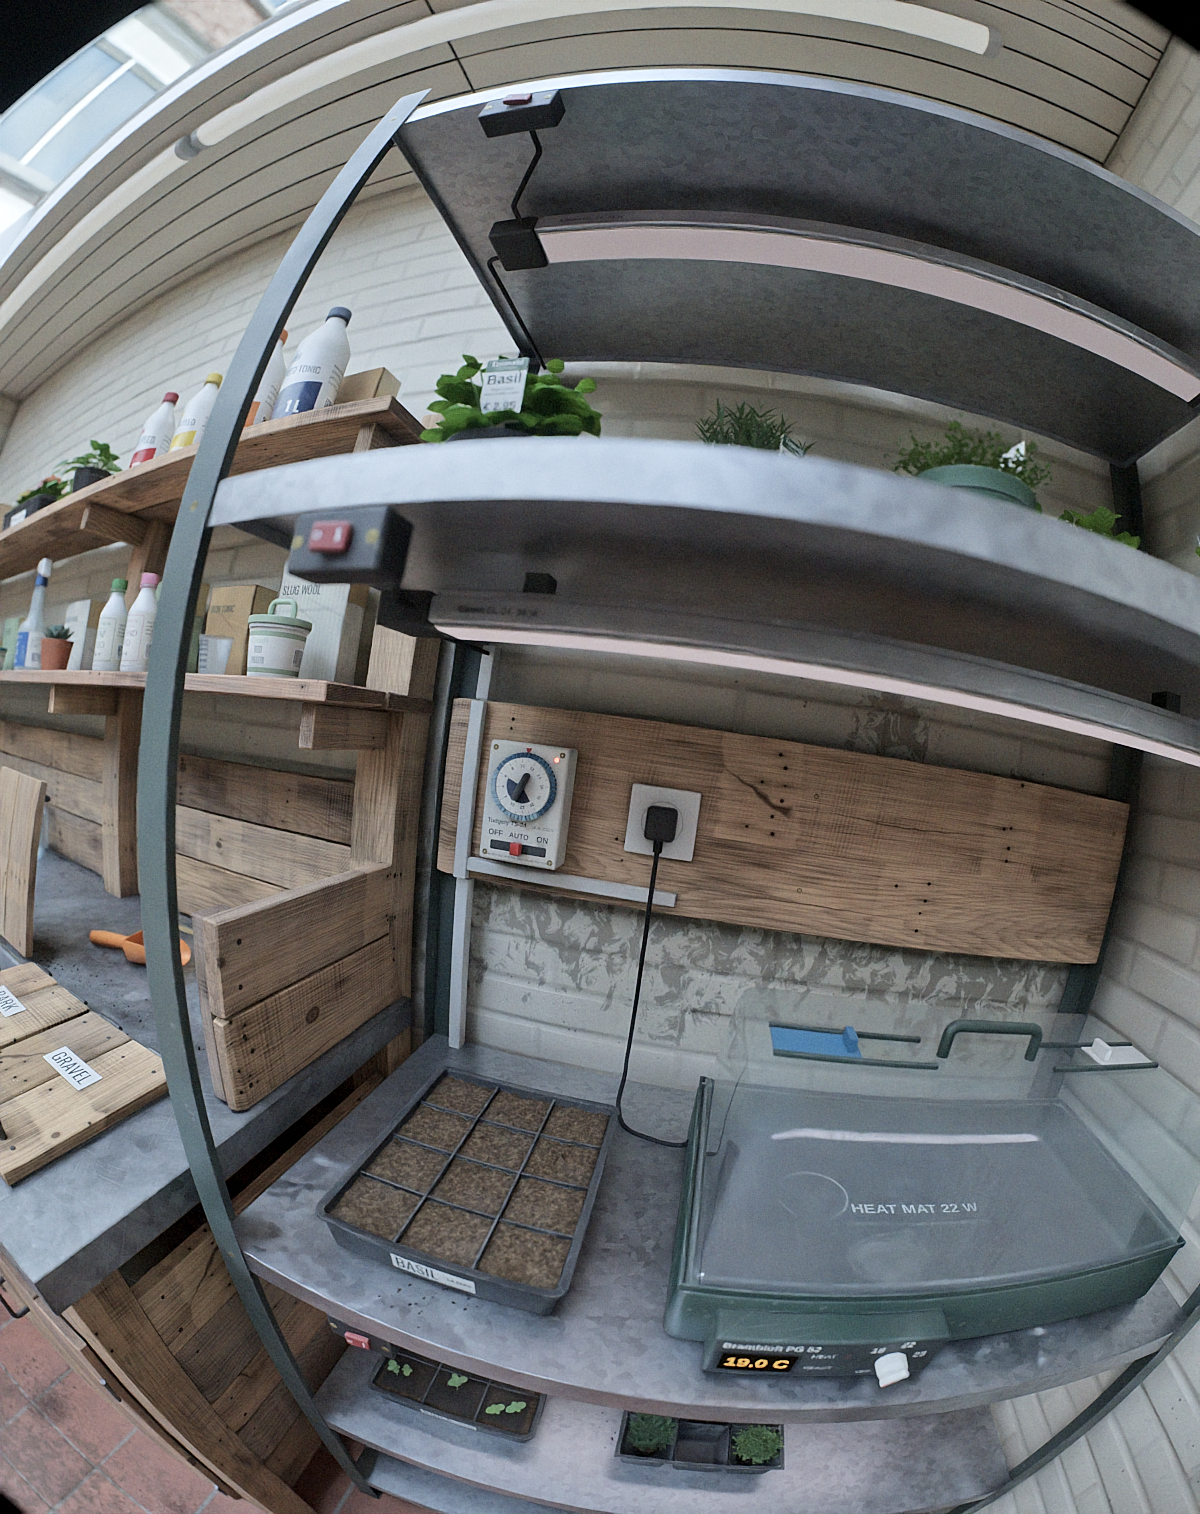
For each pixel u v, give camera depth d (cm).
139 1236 25.8
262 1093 47.1
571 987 79.5
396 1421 40.0
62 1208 21.5
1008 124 33.3
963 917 66.8
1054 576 20.8
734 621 39.3
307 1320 48.8
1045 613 32.6
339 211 26.3
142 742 28.2
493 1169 49.0
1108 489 61.6
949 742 69.5
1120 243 22.2
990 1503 26.2
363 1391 43.3
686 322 59.3
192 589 29.9
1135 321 31.4
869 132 22.7
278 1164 50.4
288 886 80.9
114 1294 21.3
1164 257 20.1
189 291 82.5
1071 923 64.4
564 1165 51.8
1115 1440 18.5
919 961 72.3
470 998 81.7
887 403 66.2
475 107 23.2
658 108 24.3
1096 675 43.0
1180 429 45.8
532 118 22.6
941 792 66.1
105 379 88.2
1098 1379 29.3
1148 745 36.8
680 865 71.3
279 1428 34.8
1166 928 53.7
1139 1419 18.1
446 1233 38.9
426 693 74.9
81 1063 37.0
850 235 34.2
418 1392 43.8
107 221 41.3
